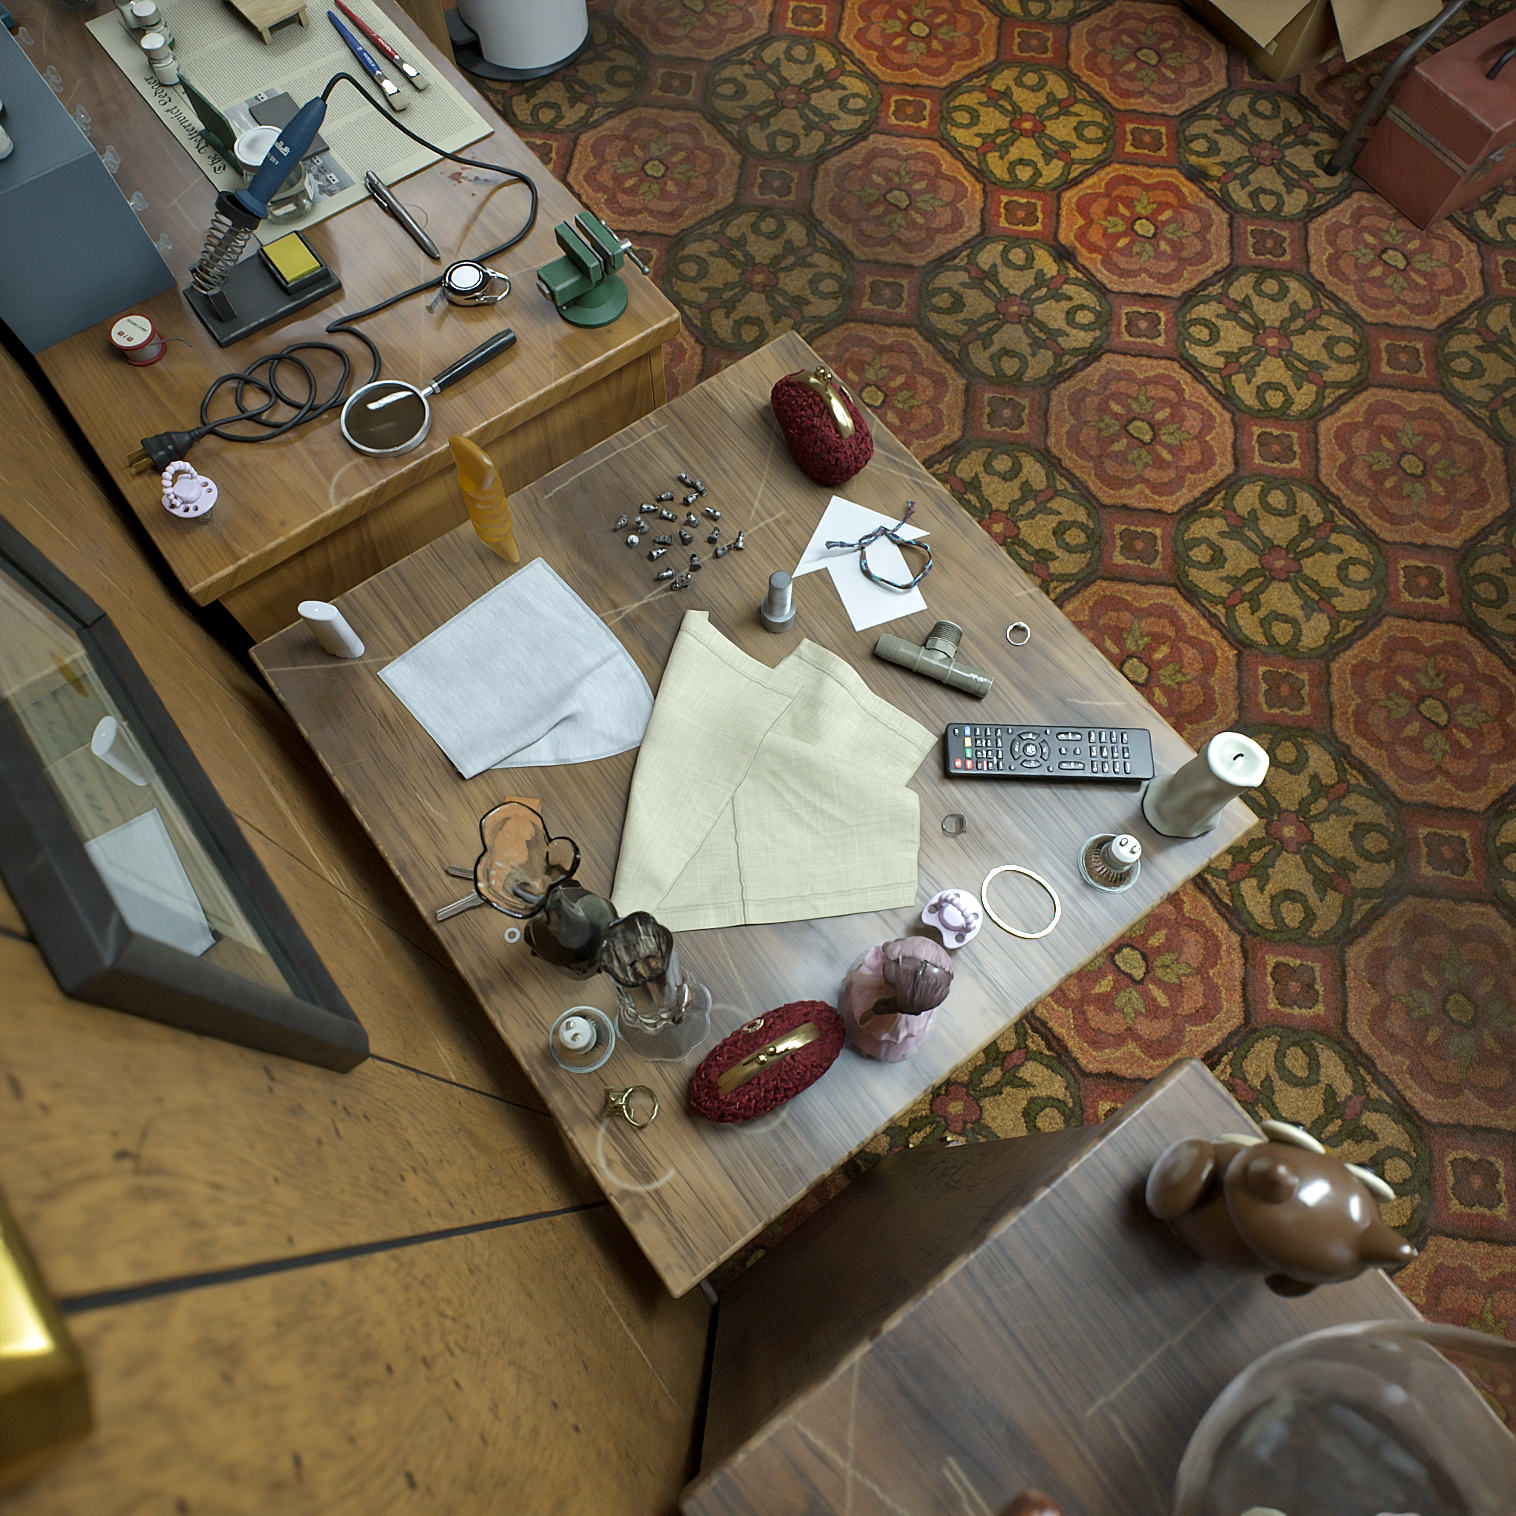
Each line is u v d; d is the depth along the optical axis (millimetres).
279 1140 358
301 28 1187
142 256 1019
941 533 993
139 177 1110
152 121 1138
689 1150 801
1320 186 2175
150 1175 263
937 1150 1080
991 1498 461
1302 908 1650
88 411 1008
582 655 940
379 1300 348
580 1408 486
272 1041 397
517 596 959
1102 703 937
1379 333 2046
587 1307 645
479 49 2209
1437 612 1837
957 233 2110
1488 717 1770
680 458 1016
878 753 913
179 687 723
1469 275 2101
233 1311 258
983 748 900
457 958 847
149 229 1086
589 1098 813
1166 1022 1586
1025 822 897
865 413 1038
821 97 2232
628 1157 799
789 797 894
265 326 1044
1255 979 1611
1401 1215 1500
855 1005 773
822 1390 474
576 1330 579
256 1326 263
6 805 297
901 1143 1519
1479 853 1688
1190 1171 449
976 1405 473
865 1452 466
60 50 1171
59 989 282
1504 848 1692
